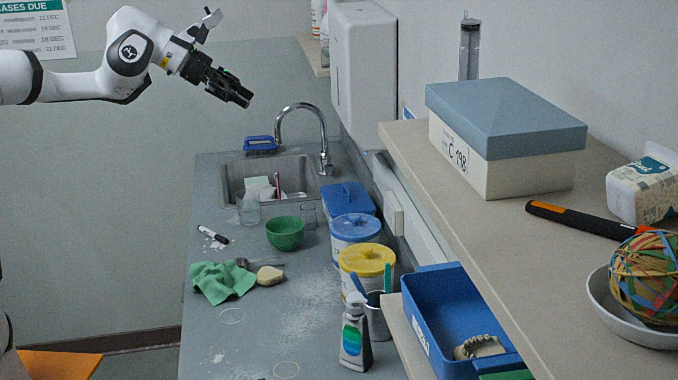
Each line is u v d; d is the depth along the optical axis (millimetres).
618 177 552
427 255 1425
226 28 2376
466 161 644
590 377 393
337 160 2421
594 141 735
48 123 2412
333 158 2439
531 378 687
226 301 1627
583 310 453
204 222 2013
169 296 2804
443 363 723
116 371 2757
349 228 1695
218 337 1499
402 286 862
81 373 1602
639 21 647
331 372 1378
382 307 922
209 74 1496
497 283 487
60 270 2667
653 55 631
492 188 606
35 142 2433
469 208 599
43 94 1361
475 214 588
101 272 2702
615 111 705
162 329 2855
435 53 1316
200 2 2324
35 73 1307
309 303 1606
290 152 2509
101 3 2270
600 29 717
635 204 538
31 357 1665
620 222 564
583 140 600
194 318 1568
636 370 397
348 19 1591
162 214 2639
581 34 757
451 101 672
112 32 1423
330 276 1713
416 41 1443
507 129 592
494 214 586
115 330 2829
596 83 737
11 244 2585
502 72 994
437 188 639
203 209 2095
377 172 1876
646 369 398
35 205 2534
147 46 1419
